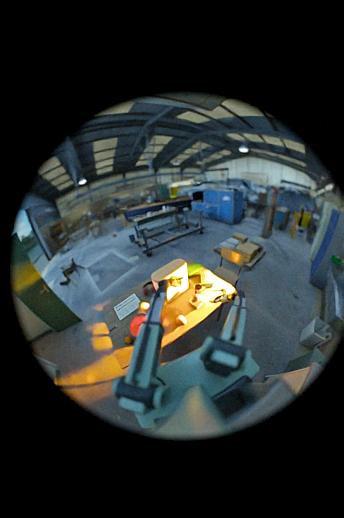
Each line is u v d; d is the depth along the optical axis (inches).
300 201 265.36
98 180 321.10
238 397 9.41
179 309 41.13
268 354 40.65
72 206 289.13
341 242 32.91
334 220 37.05
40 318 38.23
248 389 8.28
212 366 10.97
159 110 78.09
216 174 523.11
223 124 117.31
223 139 218.99
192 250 127.74
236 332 13.94
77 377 30.31
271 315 58.49
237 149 286.79
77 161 129.44
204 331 59.55
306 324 44.35
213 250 124.09
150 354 12.93
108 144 145.97
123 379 9.45
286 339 43.20
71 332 54.97
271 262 98.76
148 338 15.04
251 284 81.70
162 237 163.78
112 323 36.86
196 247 132.07
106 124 76.42
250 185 335.16
